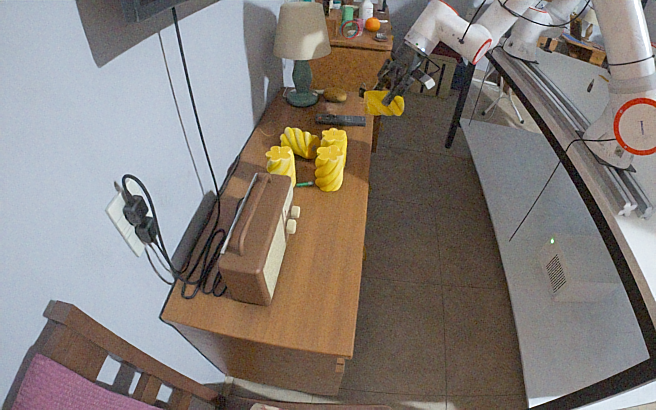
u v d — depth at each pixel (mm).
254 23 837
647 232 497
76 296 336
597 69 1375
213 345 649
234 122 843
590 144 615
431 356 1100
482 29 650
